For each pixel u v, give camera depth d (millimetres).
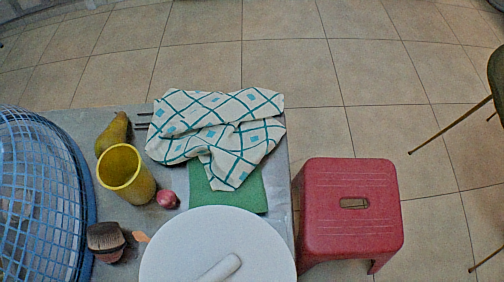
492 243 777
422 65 1244
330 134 1067
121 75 1284
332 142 1049
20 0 1470
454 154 987
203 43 1365
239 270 209
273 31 1389
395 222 632
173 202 456
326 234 630
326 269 811
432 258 790
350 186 690
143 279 208
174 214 465
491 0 1560
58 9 1619
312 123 1096
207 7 1529
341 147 1036
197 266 212
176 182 496
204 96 596
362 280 782
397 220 633
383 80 1199
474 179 922
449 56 1278
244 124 545
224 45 1349
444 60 1263
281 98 560
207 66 1279
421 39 1346
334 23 1413
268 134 514
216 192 461
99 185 496
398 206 651
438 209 879
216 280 189
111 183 444
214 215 237
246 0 1547
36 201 472
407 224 864
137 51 1367
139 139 547
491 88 591
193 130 537
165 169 510
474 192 894
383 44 1323
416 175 956
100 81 1274
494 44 1343
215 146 461
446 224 846
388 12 1469
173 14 1515
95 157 528
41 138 542
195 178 484
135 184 413
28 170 510
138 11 1564
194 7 1538
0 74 1396
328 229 637
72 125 573
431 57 1274
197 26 1440
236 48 1333
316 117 1110
